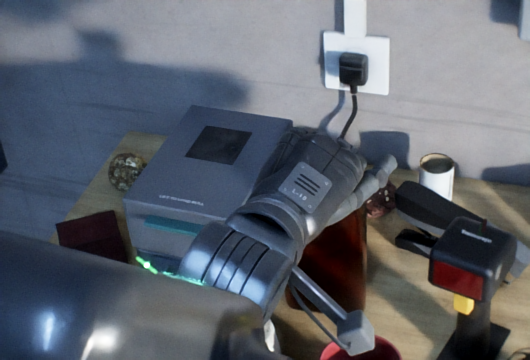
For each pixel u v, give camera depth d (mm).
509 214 1157
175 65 1271
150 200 999
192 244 655
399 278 1082
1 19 1320
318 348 1006
